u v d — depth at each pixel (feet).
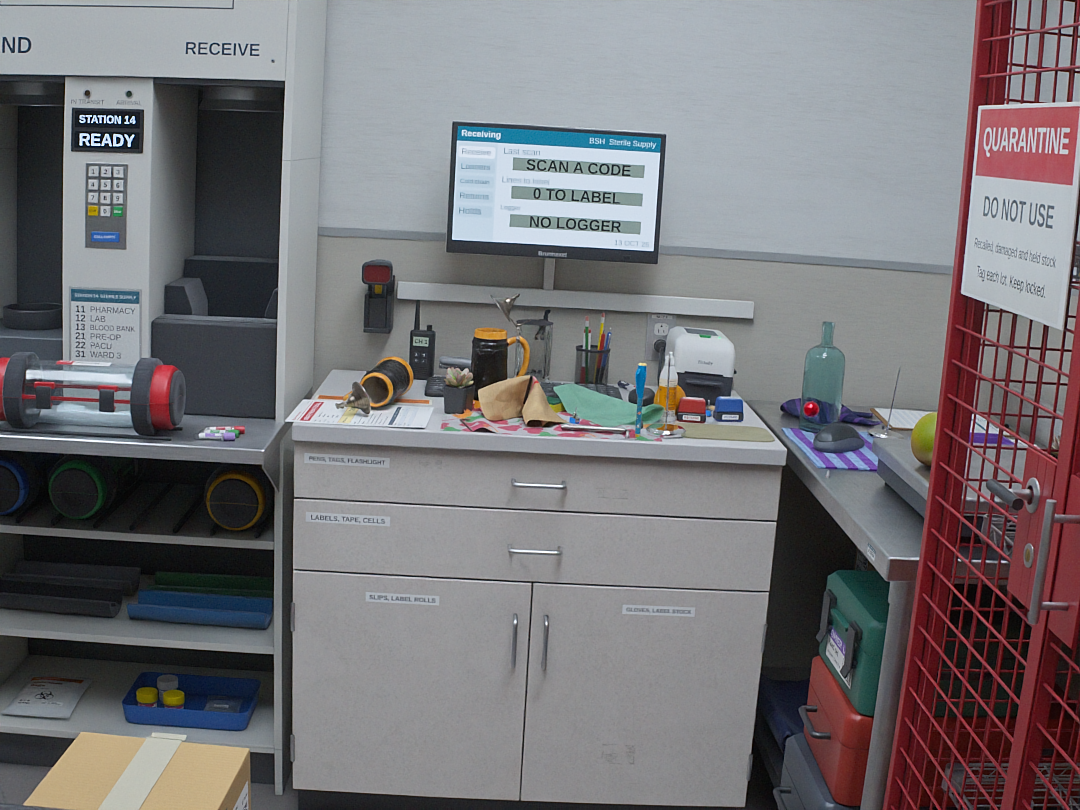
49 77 8.575
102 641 9.399
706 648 8.970
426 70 10.107
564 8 10.039
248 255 10.227
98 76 8.590
